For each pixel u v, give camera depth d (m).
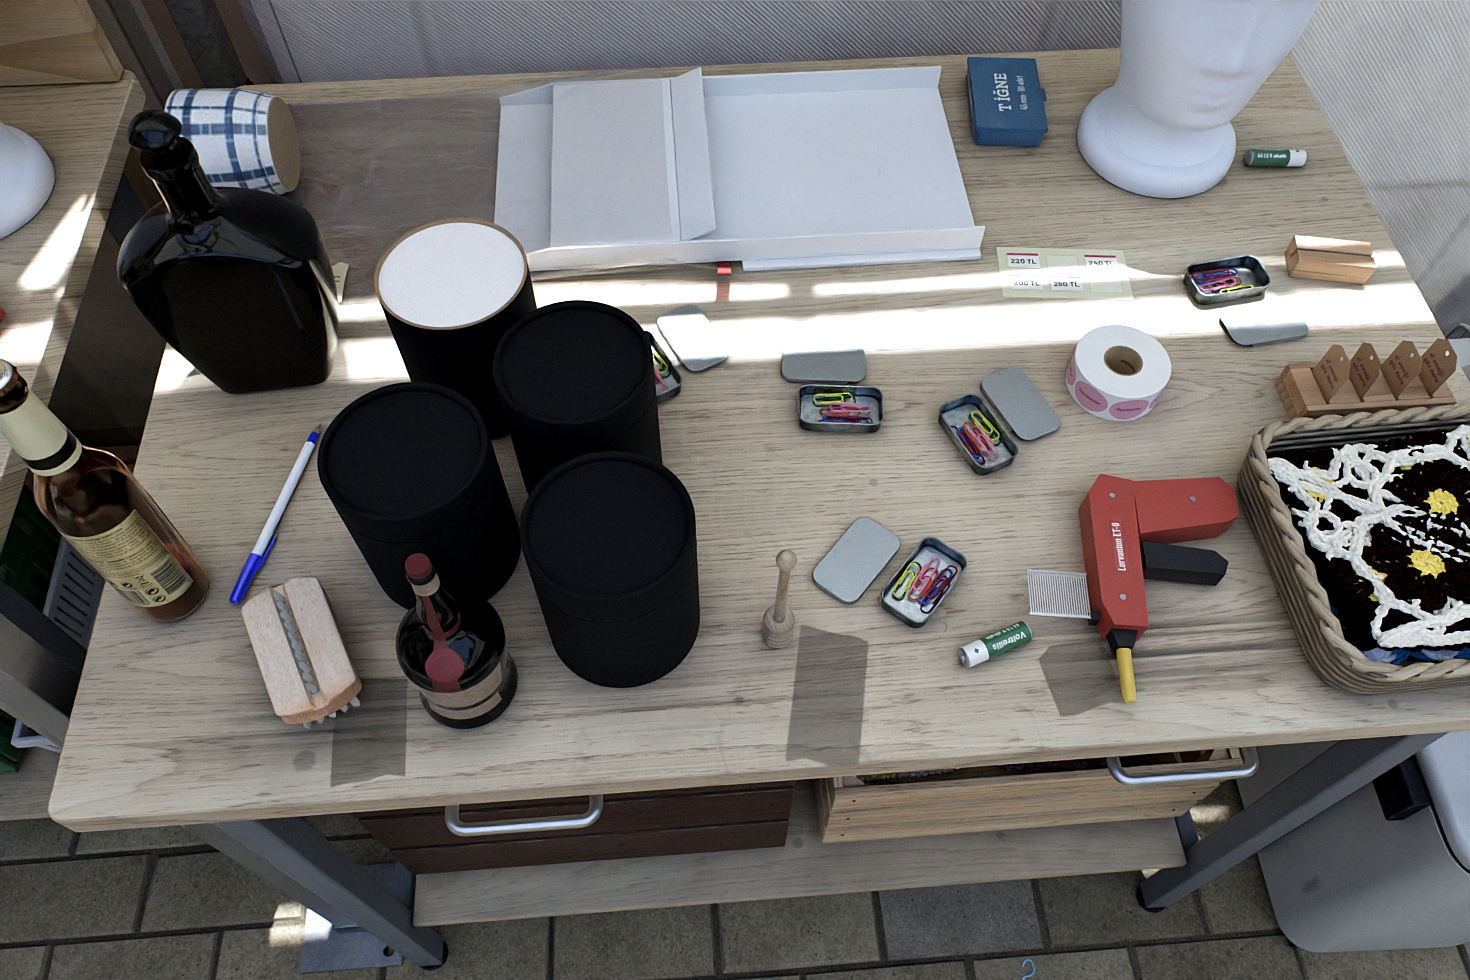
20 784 1.246
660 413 0.819
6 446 0.763
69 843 1.383
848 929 1.336
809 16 1.075
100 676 0.705
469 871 1.199
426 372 0.742
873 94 1.003
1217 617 0.733
